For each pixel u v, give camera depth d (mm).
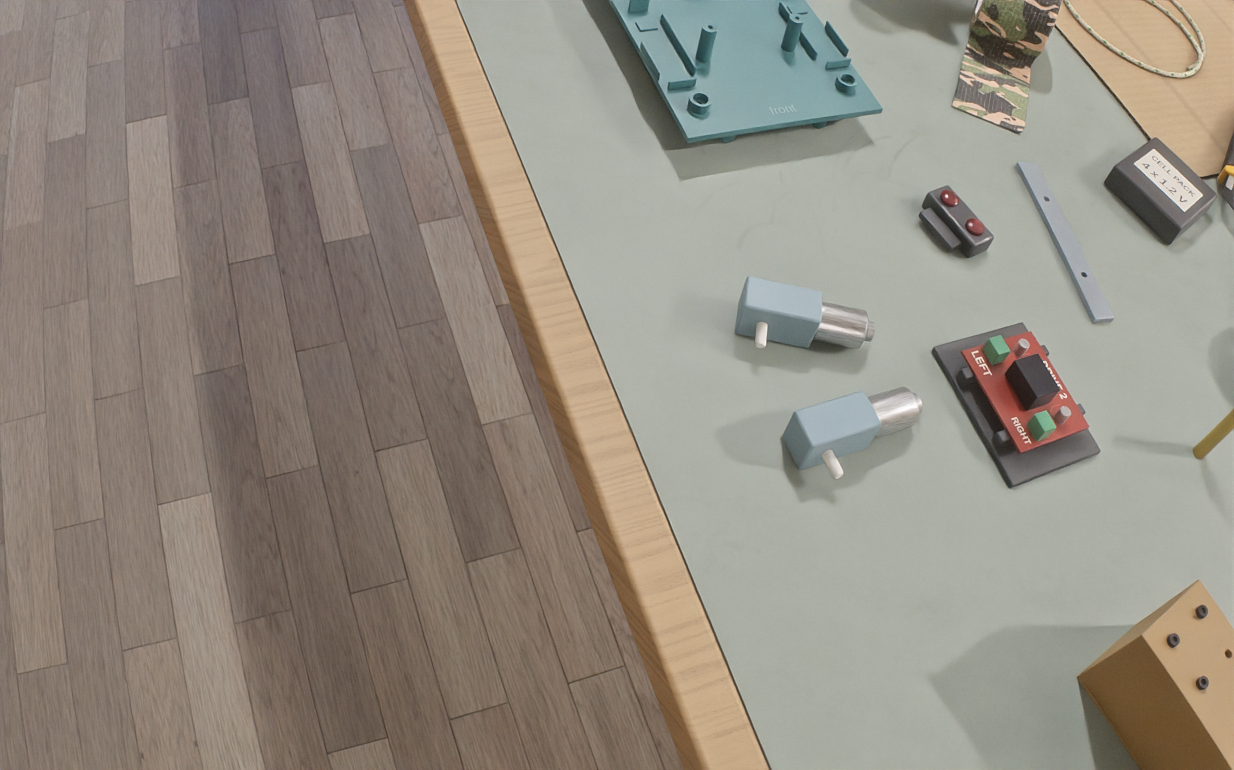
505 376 1321
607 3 603
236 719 1030
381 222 1441
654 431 437
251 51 1620
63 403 1212
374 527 1181
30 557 1091
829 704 378
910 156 559
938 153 564
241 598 1108
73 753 974
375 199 1464
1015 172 566
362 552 1161
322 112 1554
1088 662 398
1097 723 383
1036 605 411
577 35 581
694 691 375
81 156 1449
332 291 1363
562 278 478
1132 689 364
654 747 1076
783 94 543
